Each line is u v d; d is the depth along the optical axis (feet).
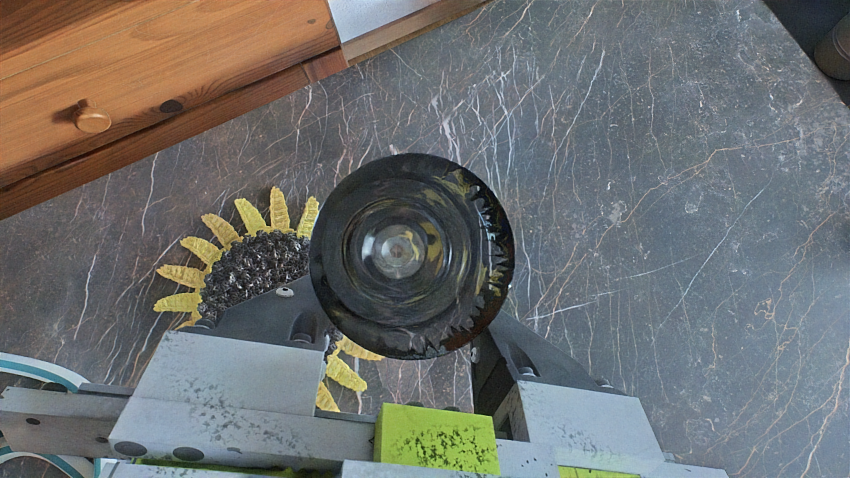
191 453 0.350
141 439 0.337
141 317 1.627
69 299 1.654
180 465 0.360
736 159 1.660
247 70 1.953
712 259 1.584
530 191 1.668
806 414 1.463
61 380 1.531
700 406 1.481
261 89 2.095
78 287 1.662
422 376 1.539
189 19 1.620
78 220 1.720
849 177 1.627
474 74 1.785
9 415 0.367
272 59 1.957
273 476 0.344
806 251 1.576
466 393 1.521
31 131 1.770
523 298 1.582
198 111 2.053
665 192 1.645
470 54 1.805
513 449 0.409
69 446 0.398
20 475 1.527
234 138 1.769
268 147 1.754
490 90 1.766
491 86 1.770
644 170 1.667
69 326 1.631
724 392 1.487
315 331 0.485
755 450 1.446
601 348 1.534
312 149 1.744
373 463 0.334
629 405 0.486
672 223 1.618
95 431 0.385
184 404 0.364
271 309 0.497
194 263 1.663
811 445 1.443
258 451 0.352
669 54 1.766
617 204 1.643
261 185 1.720
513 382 0.479
